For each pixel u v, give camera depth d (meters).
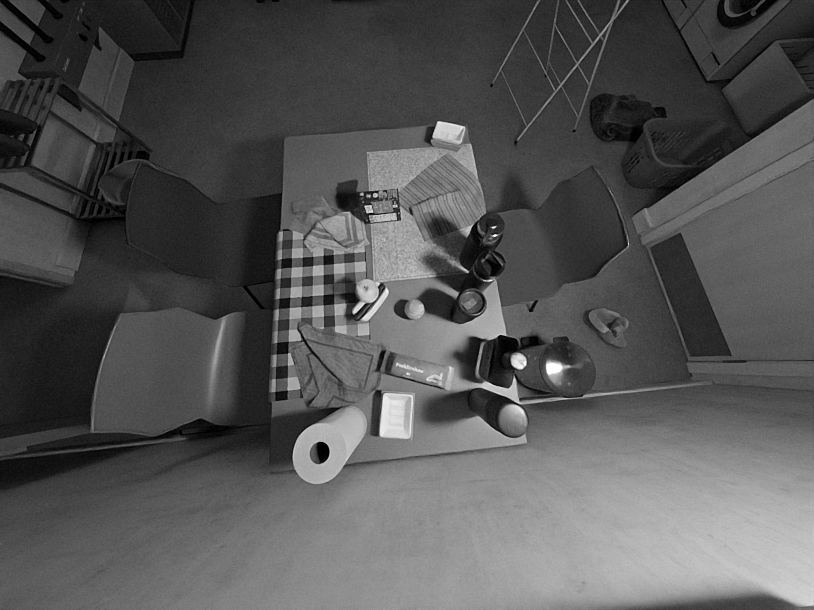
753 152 1.134
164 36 2.002
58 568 0.412
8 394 1.441
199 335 0.990
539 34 2.230
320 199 0.920
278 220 1.227
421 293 0.843
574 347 1.145
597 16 2.294
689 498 0.428
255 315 1.087
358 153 0.995
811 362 1.023
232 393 1.018
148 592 0.345
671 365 1.486
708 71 2.048
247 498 0.589
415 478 0.604
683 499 0.427
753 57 1.921
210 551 0.416
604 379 1.465
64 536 0.506
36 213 1.490
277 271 0.862
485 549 0.361
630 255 1.671
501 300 1.102
